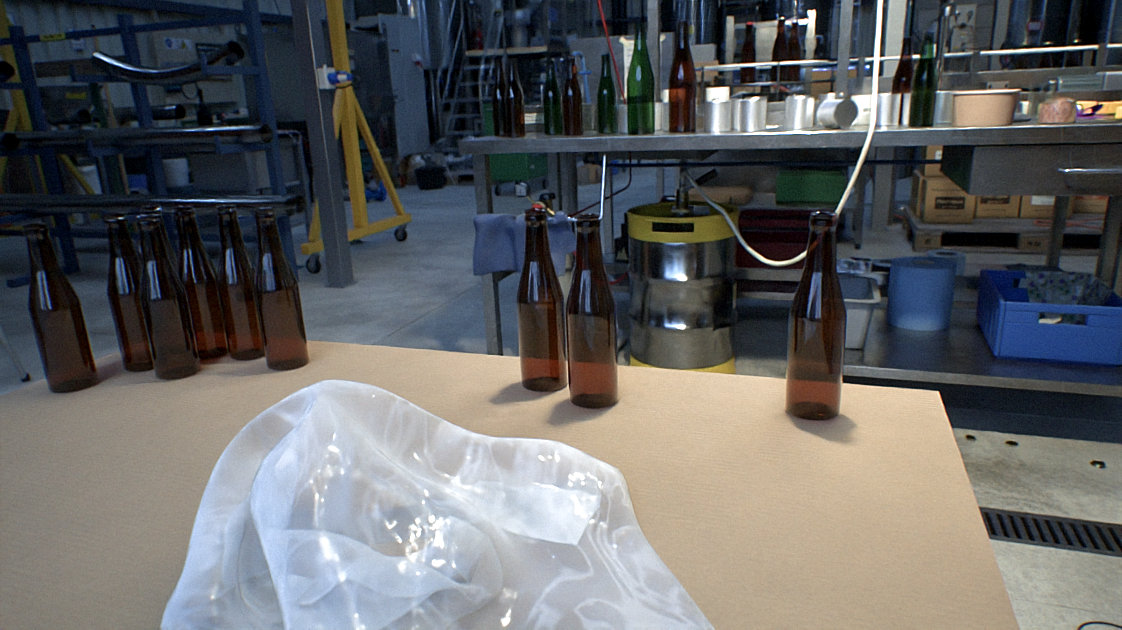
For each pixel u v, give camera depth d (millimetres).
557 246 2201
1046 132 1719
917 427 794
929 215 4350
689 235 2331
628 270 2526
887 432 786
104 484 752
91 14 8397
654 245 2382
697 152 2954
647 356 2514
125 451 823
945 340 2253
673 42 2881
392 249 5078
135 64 3935
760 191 5260
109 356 1150
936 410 832
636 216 2409
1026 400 2286
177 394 982
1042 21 10807
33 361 3084
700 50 5605
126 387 1016
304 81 3805
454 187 8473
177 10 9355
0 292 4345
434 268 4447
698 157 2943
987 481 1841
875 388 899
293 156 5106
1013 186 1785
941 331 2334
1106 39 10767
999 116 1780
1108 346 1969
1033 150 1750
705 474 717
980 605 523
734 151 5242
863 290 2385
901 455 736
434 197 7685
